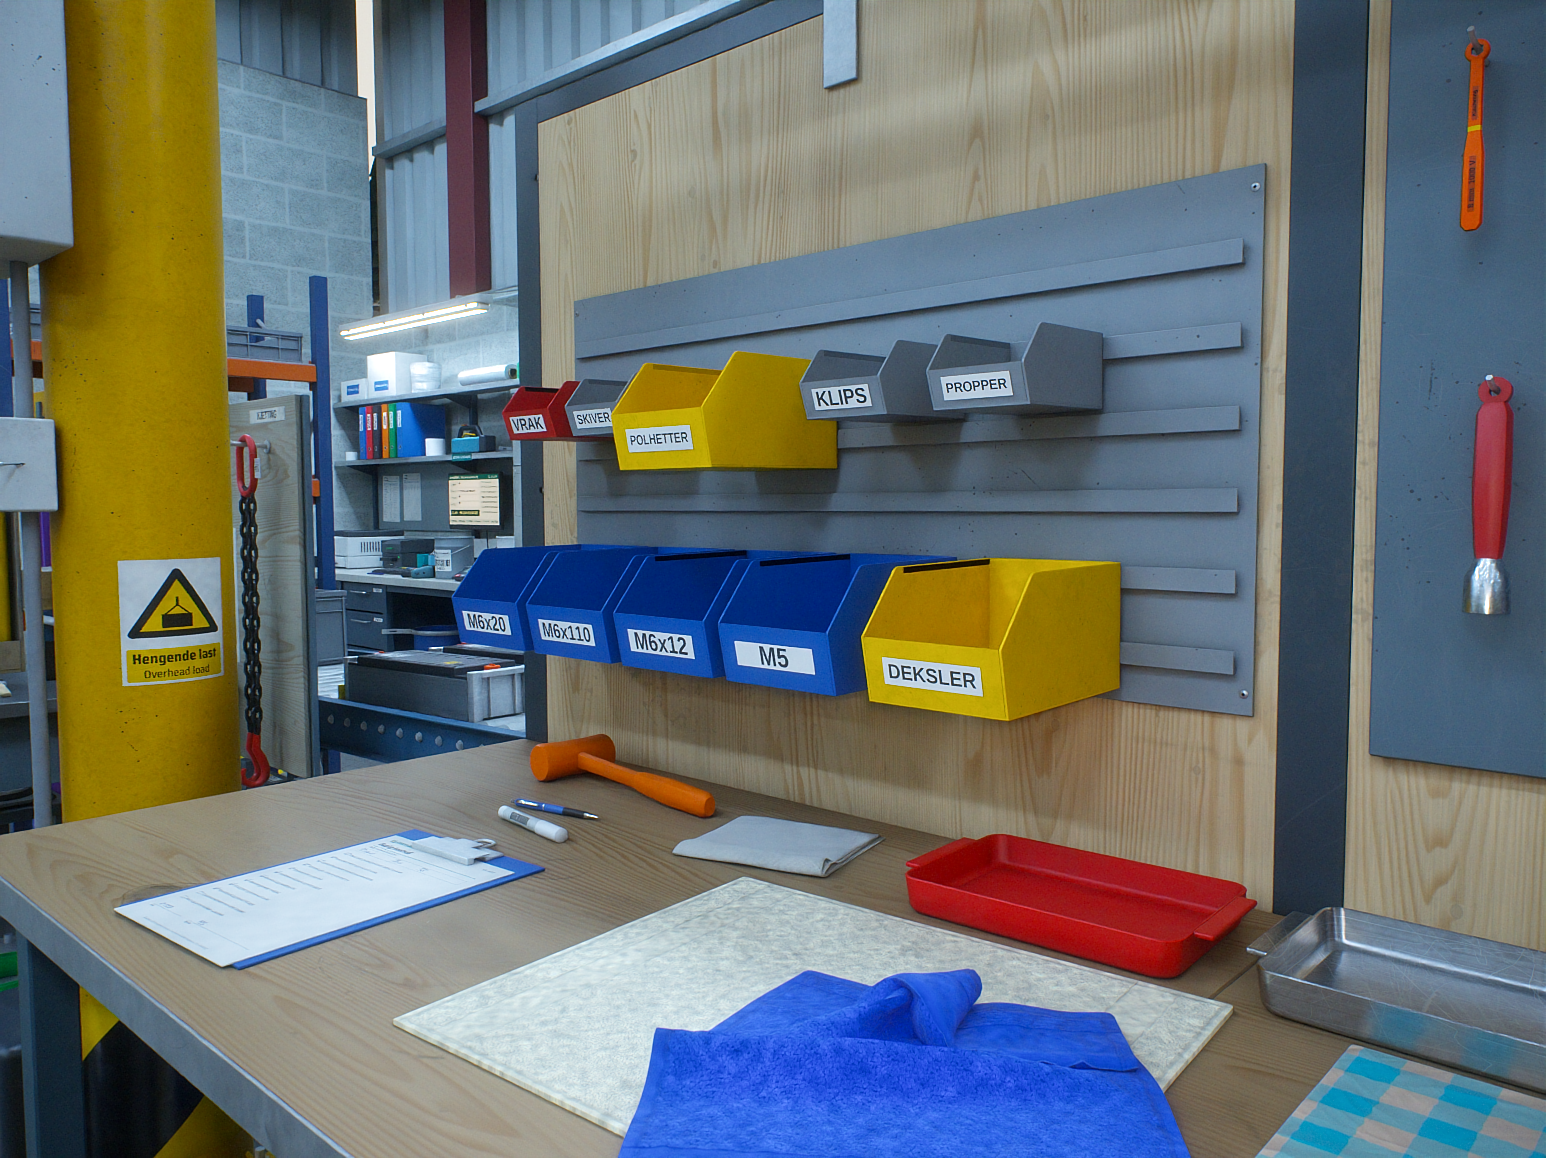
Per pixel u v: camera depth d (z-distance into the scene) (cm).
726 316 147.6
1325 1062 76.4
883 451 131.4
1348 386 98.0
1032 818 121.2
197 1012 84.6
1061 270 114.2
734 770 151.6
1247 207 102.5
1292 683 102.3
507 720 233.5
